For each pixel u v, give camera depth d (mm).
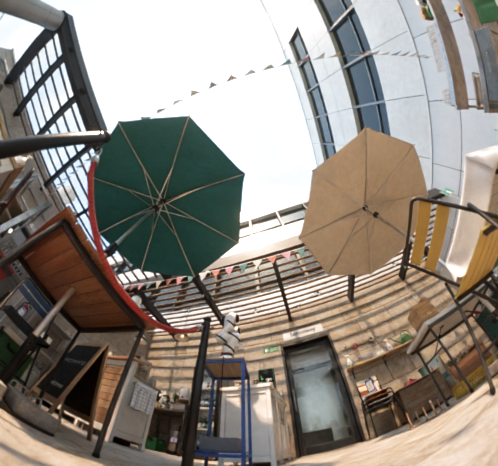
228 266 3288
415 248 730
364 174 2009
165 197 2296
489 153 330
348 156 1833
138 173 2053
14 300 1711
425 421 562
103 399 1417
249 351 3692
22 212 1111
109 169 1940
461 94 709
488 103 387
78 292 841
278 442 1180
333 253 2440
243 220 10302
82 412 716
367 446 761
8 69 1437
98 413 1229
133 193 2110
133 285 3577
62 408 724
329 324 3562
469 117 1382
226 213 2176
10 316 646
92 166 563
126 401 1442
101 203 2115
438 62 704
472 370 1071
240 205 2089
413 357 2093
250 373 3211
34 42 1256
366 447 725
